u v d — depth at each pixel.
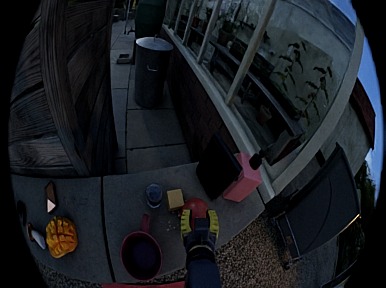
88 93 0.290
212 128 0.841
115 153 0.890
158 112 1.364
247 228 0.825
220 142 0.305
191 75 1.073
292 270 0.608
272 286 0.520
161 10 1.415
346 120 1.610
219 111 0.747
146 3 1.227
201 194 0.379
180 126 1.364
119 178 0.304
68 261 0.091
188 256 0.139
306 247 0.491
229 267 0.610
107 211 0.239
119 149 0.926
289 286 0.492
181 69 1.273
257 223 0.875
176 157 1.115
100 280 0.126
